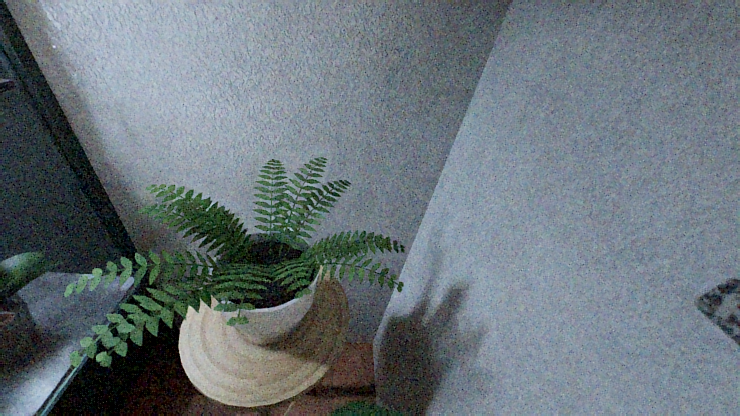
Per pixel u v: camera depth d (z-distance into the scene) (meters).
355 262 0.326
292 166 0.556
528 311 0.306
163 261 0.716
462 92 0.481
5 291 0.522
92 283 0.260
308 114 0.490
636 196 0.211
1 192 0.534
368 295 0.873
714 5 0.178
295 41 0.417
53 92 0.443
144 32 0.399
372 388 0.964
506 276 0.349
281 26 0.404
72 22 0.387
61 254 0.651
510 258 0.345
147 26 0.395
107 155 0.518
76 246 0.637
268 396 0.376
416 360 0.617
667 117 0.197
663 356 0.184
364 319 0.969
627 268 0.212
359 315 0.949
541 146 0.313
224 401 0.363
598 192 0.241
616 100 0.234
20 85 0.405
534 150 0.323
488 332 0.373
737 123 0.162
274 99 0.470
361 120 0.503
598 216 0.239
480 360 0.384
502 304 0.350
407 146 0.542
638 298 0.202
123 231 0.619
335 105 0.483
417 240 0.695
